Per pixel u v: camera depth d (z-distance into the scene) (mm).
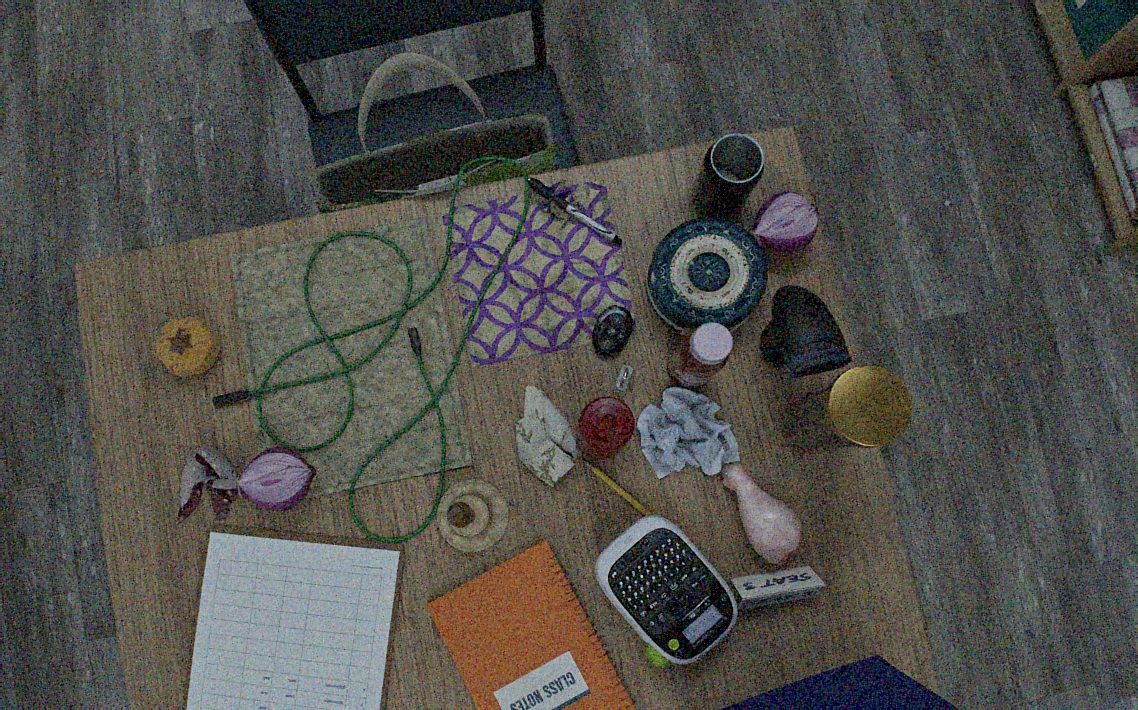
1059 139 1874
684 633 920
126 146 1872
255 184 1855
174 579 974
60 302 1811
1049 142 1872
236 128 1878
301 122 1880
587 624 954
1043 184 1855
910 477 1746
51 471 1749
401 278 1030
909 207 1845
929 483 1744
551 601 958
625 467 995
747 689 953
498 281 1032
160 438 1001
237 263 1034
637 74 1898
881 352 1791
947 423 1765
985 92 1892
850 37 1914
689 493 990
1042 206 1846
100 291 1032
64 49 1915
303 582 969
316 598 966
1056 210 1845
